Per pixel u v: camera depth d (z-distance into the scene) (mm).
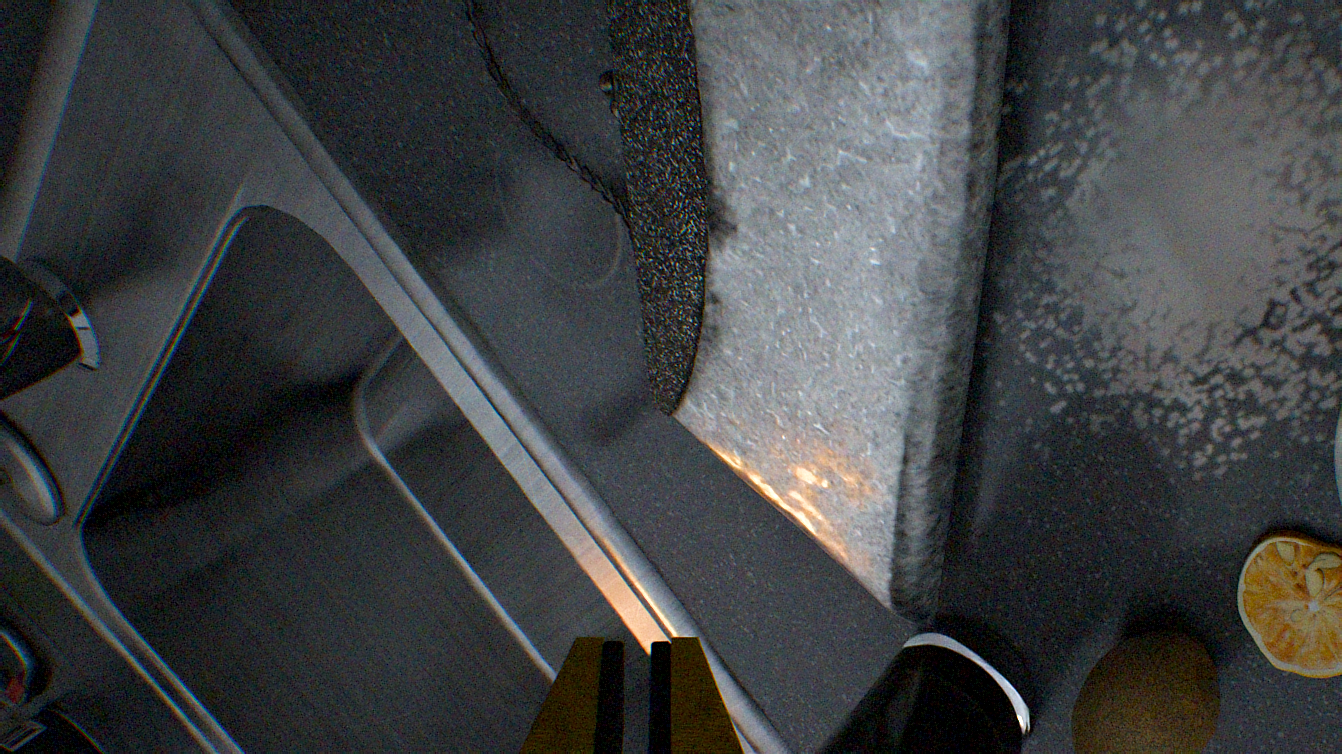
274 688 796
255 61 445
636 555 495
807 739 510
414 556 883
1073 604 409
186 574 779
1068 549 399
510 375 476
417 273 465
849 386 368
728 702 514
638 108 360
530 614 900
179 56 463
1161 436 362
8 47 511
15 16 498
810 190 340
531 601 891
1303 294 320
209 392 659
